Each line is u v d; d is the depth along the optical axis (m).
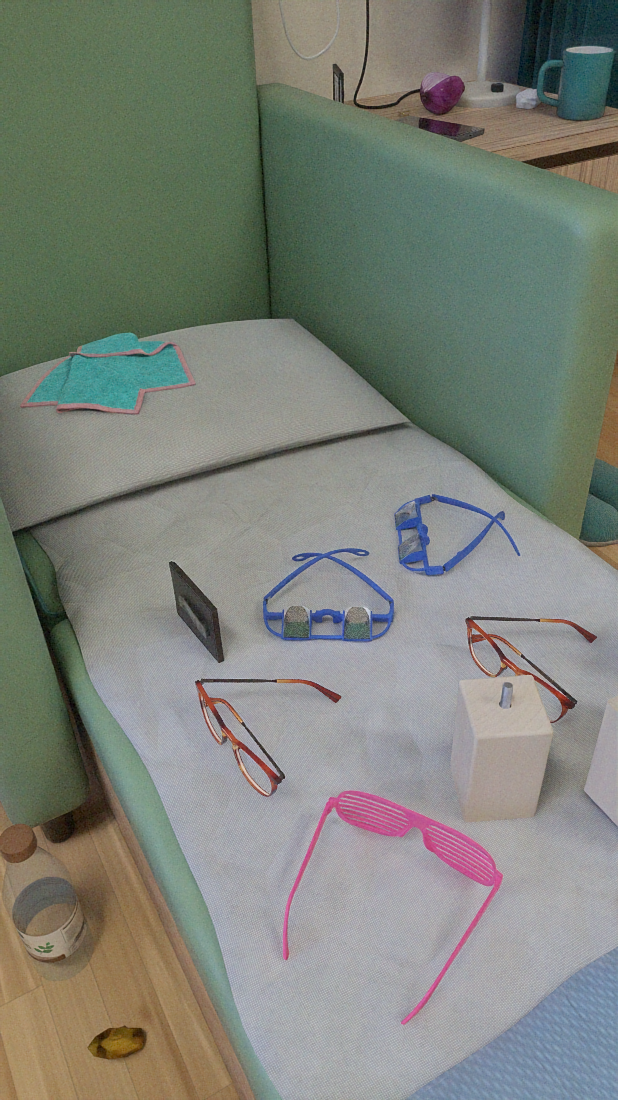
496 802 0.696
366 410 1.204
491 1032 0.584
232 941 0.640
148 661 0.869
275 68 1.490
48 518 1.060
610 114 1.424
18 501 1.063
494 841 0.697
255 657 0.869
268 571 0.972
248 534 1.029
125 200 1.317
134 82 1.235
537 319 0.964
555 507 1.086
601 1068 0.553
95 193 1.290
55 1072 0.834
